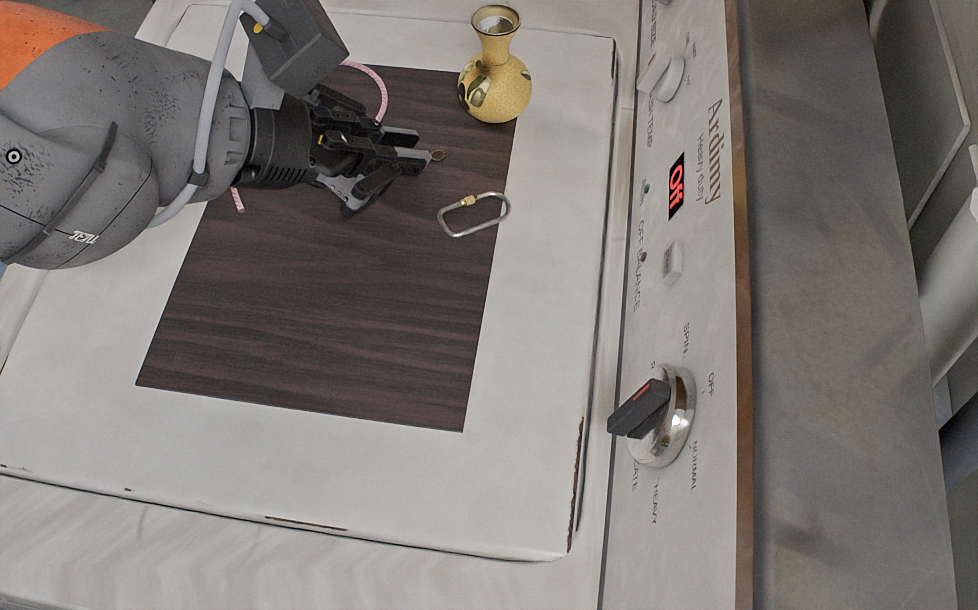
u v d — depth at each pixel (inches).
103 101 18.48
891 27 32.13
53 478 22.97
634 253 26.20
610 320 25.74
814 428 16.18
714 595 16.02
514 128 29.85
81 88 18.17
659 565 18.59
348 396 24.18
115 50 19.39
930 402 16.45
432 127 29.88
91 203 18.12
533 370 24.78
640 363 23.20
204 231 27.41
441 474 23.04
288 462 23.21
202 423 23.83
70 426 23.73
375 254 26.88
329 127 25.79
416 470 23.10
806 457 15.85
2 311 25.93
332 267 26.61
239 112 21.91
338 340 25.18
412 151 27.45
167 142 20.37
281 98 22.89
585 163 29.12
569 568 21.66
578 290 26.28
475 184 28.44
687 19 27.53
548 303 26.03
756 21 22.81
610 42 32.58
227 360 24.81
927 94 28.12
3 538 21.91
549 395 24.34
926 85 28.27
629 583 19.74
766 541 15.09
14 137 16.28
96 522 22.22
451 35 32.78
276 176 23.85
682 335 21.10
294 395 24.19
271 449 23.42
